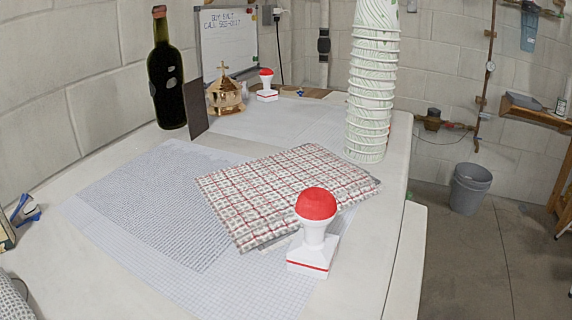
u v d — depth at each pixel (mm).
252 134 620
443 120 1689
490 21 1379
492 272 1231
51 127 554
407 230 371
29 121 492
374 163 504
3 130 427
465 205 1631
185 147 570
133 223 362
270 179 425
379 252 321
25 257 277
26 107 477
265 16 1359
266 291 277
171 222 368
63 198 406
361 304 260
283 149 558
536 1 1158
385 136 496
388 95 452
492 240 1440
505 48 1404
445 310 1086
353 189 407
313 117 708
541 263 1204
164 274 289
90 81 636
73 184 446
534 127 1509
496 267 1255
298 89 1272
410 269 313
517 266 1229
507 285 1135
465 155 1826
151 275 286
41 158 539
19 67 434
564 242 1299
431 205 1785
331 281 288
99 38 625
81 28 563
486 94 1590
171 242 335
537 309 954
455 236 1509
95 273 278
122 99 754
